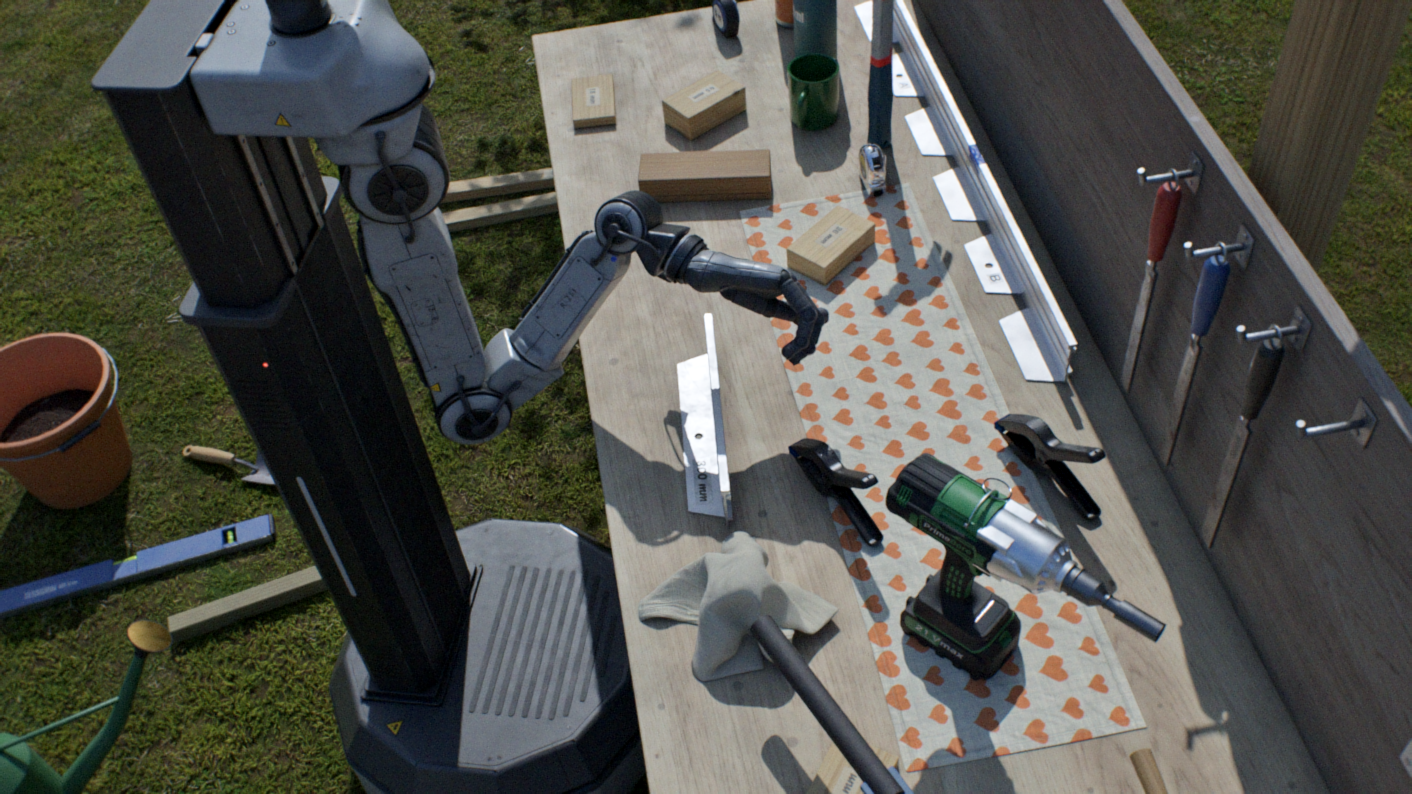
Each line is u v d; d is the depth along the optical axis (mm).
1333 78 1266
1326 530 1298
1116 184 1658
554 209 3428
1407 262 3099
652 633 1574
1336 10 1216
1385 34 1238
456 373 1753
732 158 2081
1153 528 1622
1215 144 1406
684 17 2434
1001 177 2075
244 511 2849
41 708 2557
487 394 1789
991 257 1953
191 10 1453
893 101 2223
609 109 2234
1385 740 1258
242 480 2901
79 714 2282
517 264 3314
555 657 2259
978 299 1902
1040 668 1506
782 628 1529
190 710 2541
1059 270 1919
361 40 1393
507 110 3744
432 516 2148
